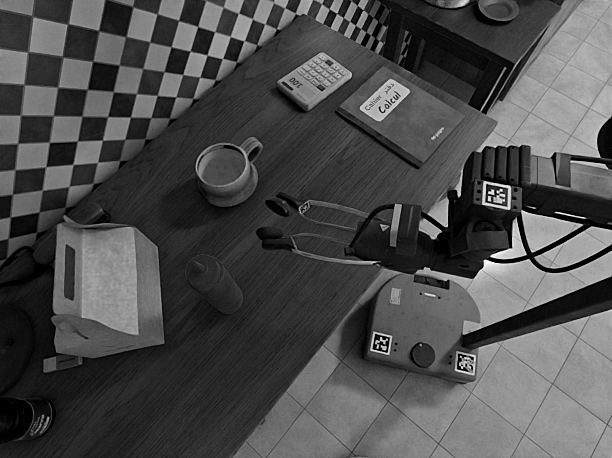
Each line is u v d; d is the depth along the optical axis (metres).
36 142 0.625
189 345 0.644
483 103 1.254
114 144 0.757
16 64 0.531
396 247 0.444
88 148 0.714
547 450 1.193
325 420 1.252
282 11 0.909
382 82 0.848
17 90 0.553
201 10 0.726
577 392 1.257
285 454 1.217
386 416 1.251
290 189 0.756
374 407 1.263
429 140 0.783
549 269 0.495
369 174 0.763
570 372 1.282
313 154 0.787
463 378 1.147
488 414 1.242
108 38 0.616
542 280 1.412
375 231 0.506
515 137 1.667
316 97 0.822
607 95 1.744
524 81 1.791
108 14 0.592
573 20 1.945
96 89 0.654
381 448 1.214
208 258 0.522
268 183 0.763
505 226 0.438
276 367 0.625
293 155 0.787
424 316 1.218
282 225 0.726
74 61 0.594
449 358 1.165
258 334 0.647
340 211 0.733
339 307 0.661
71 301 0.507
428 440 1.218
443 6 1.139
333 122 0.817
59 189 0.717
